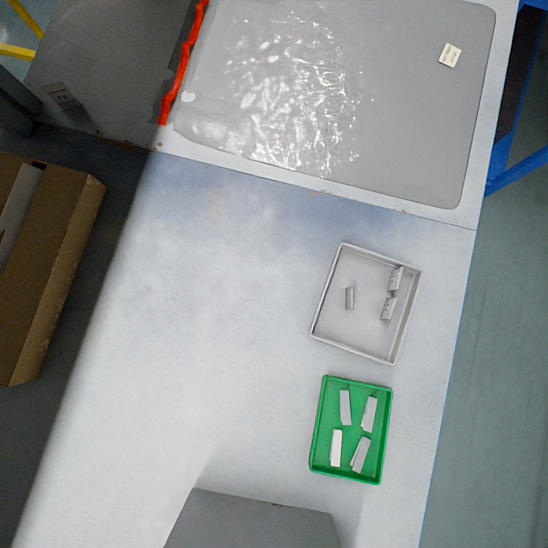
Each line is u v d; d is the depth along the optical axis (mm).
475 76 530
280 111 521
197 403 455
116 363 463
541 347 1244
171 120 519
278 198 500
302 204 498
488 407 1212
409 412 452
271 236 491
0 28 1460
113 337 469
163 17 549
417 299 476
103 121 520
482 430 1200
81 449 446
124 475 441
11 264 434
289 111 521
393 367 462
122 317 473
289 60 535
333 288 476
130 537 430
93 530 431
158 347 466
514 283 1282
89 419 452
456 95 525
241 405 454
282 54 537
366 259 482
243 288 479
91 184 465
